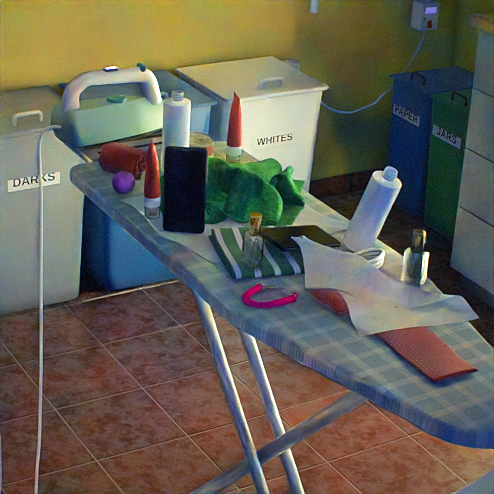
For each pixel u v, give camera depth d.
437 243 4.361
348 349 1.912
